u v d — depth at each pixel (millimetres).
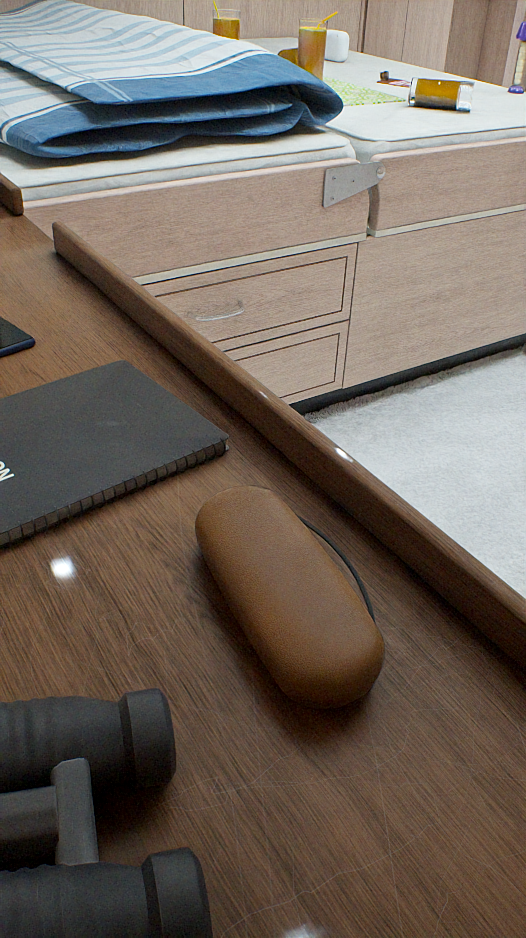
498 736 379
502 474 1630
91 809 299
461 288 1779
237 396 598
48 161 1238
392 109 1693
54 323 730
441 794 352
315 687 368
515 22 3348
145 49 1536
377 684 402
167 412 587
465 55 4734
